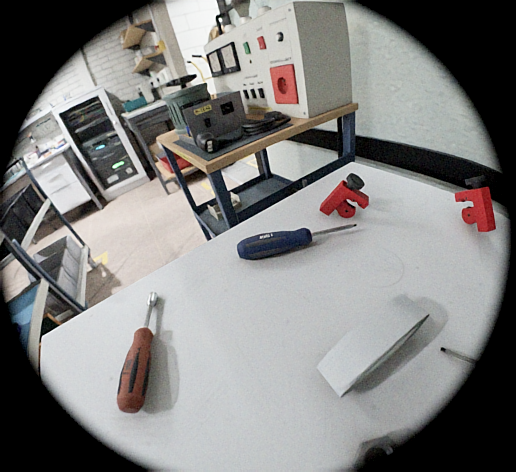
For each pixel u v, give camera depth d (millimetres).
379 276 236
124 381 180
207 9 2554
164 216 2014
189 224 1806
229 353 211
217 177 433
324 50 428
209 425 166
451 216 274
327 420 152
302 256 285
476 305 181
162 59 1863
